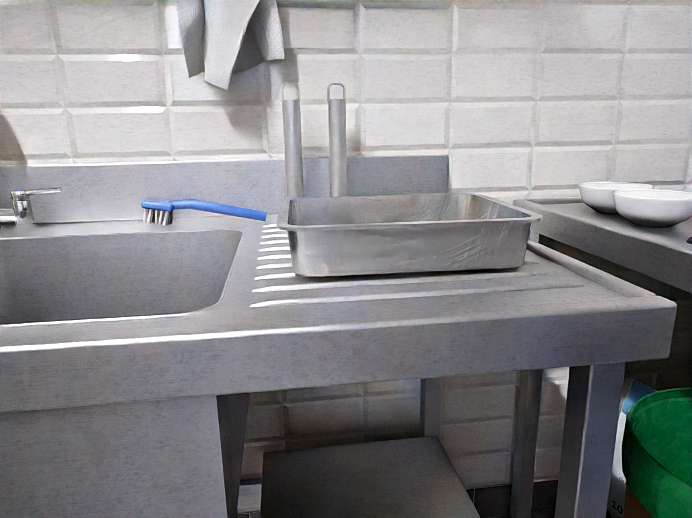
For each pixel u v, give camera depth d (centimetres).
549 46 109.1
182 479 46.5
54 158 101.9
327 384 45.0
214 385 43.6
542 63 109.8
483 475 134.7
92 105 100.4
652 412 92.3
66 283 91.9
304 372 44.4
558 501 60.1
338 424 125.3
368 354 44.7
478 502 135.9
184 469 46.3
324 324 44.0
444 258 60.1
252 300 53.7
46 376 41.5
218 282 95.5
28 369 41.2
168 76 100.9
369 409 125.4
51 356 41.1
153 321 48.3
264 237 85.4
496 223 58.0
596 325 47.0
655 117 116.2
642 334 47.9
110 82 99.8
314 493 95.5
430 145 111.1
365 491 95.7
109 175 102.4
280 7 100.4
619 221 93.3
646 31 111.0
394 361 45.2
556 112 112.9
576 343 47.2
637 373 133.0
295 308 51.0
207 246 93.7
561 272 61.7
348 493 95.3
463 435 130.8
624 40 110.9
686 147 119.0
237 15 91.9
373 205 81.6
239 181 106.0
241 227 94.9
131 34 98.2
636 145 117.3
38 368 41.2
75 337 42.3
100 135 102.0
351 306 51.3
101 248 91.3
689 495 68.3
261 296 54.9
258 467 125.4
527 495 129.0
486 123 111.5
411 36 105.0
